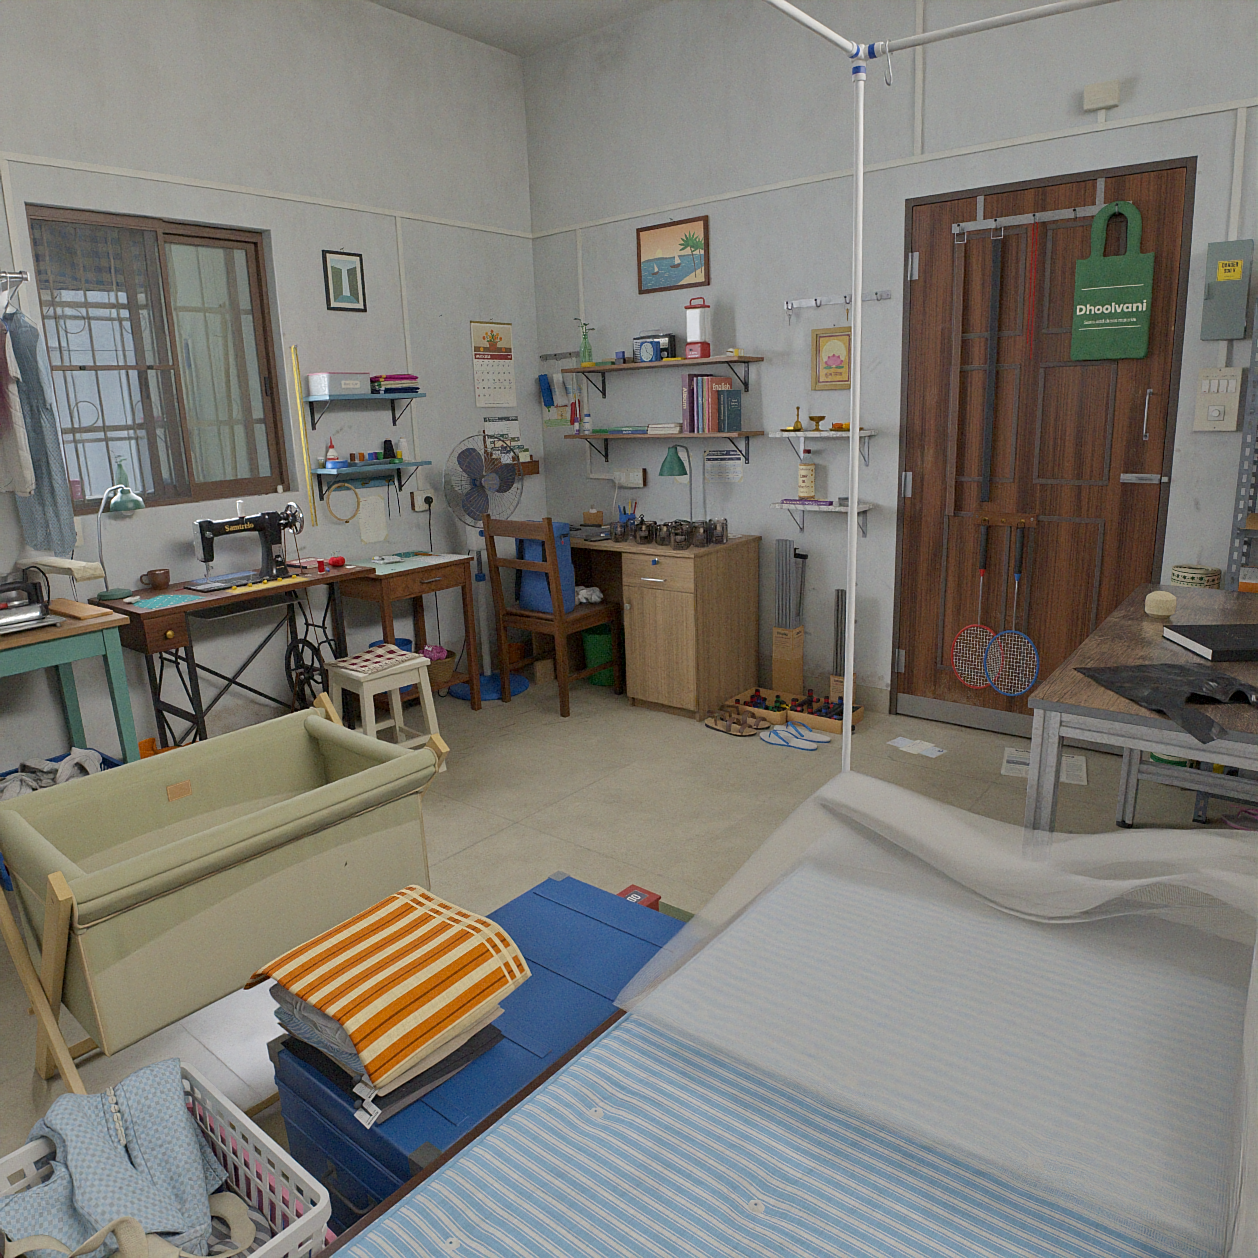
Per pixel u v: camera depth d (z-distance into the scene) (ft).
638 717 12.890
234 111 10.711
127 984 4.938
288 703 12.440
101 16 9.378
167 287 10.535
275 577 10.853
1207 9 8.581
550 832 9.445
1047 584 10.891
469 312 14.064
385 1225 3.091
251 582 10.597
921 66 10.426
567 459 15.453
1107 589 10.462
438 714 13.317
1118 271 9.521
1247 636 6.225
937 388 11.226
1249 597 7.814
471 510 13.735
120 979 4.905
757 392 12.855
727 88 12.096
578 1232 3.043
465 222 13.709
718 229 12.671
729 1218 3.088
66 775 8.791
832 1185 3.196
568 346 14.894
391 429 13.207
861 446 12.038
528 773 11.020
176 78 10.112
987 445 10.919
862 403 11.896
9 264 9.078
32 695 9.826
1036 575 10.952
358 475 12.865
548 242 14.682
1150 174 9.252
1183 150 9.011
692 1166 3.313
